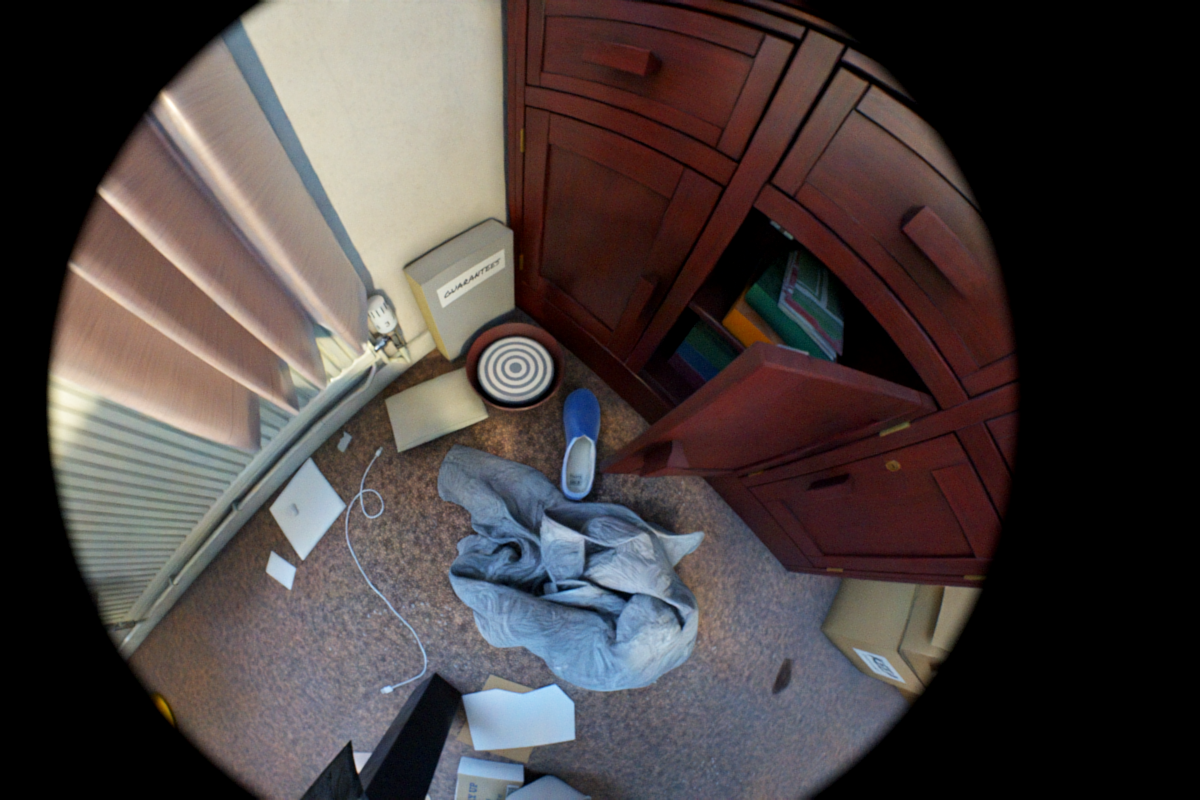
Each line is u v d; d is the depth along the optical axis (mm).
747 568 595
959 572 148
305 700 398
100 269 66
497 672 497
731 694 450
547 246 580
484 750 401
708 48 133
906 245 122
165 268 133
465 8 184
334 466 661
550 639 393
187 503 340
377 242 442
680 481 687
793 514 474
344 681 443
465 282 584
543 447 710
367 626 515
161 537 298
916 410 161
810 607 531
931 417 161
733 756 360
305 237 219
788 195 191
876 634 329
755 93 139
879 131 87
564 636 419
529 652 522
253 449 299
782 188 190
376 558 585
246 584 502
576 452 695
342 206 338
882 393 151
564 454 706
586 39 175
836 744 306
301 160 237
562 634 415
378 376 697
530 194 484
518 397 693
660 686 479
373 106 245
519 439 715
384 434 703
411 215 450
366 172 323
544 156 389
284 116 178
